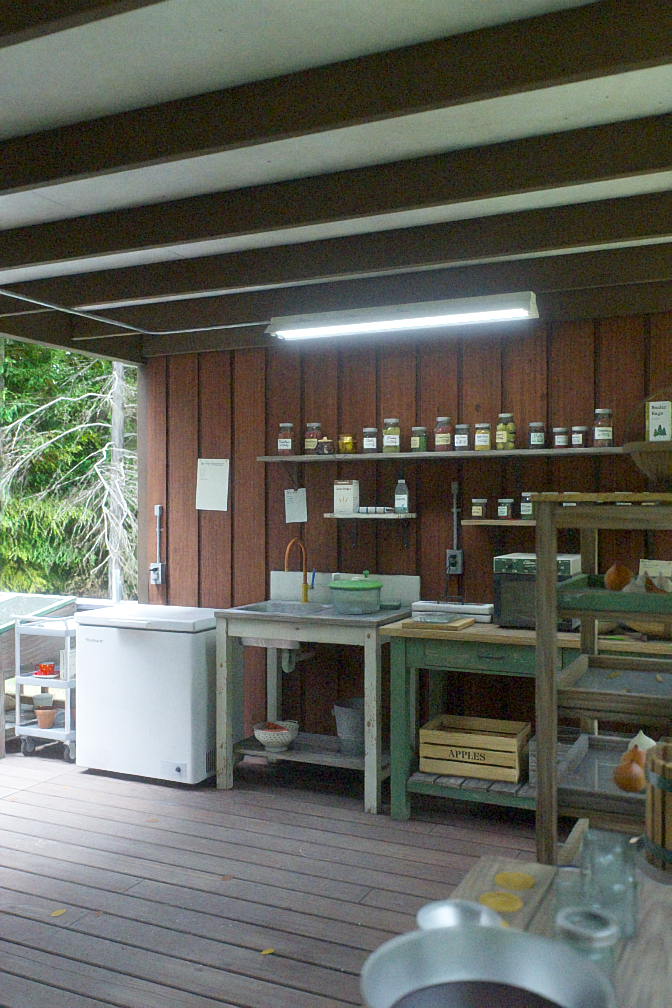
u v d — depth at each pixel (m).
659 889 1.430
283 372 4.936
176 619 4.432
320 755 4.350
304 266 3.451
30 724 5.099
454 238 3.193
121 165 2.304
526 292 3.675
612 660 2.415
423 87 1.950
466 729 4.492
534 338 4.343
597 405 4.227
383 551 4.683
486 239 3.142
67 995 2.583
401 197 2.626
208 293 4.304
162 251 3.584
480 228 3.152
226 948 2.854
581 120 2.361
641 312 4.088
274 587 4.927
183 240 2.958
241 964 2.755
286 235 3.371
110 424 18.875
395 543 4.654
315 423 4.729
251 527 5.025
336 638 4.167
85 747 4.668
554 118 2.348
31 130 2.417
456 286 3.824
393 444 4.480
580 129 2.407
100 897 3.224
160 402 5.290
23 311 4.066
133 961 2.773
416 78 1.957
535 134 2.450
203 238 2.930
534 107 2.282
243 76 2.112
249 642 4.440
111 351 5.037
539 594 1.983
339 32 1.915
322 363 4.834
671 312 4.076
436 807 4.170
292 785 4.497
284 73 2.098
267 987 2.623
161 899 3.207
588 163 2.396
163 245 3.010
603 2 1.788
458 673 4.517
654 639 3.634
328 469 4.818
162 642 4.458
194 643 4.389
